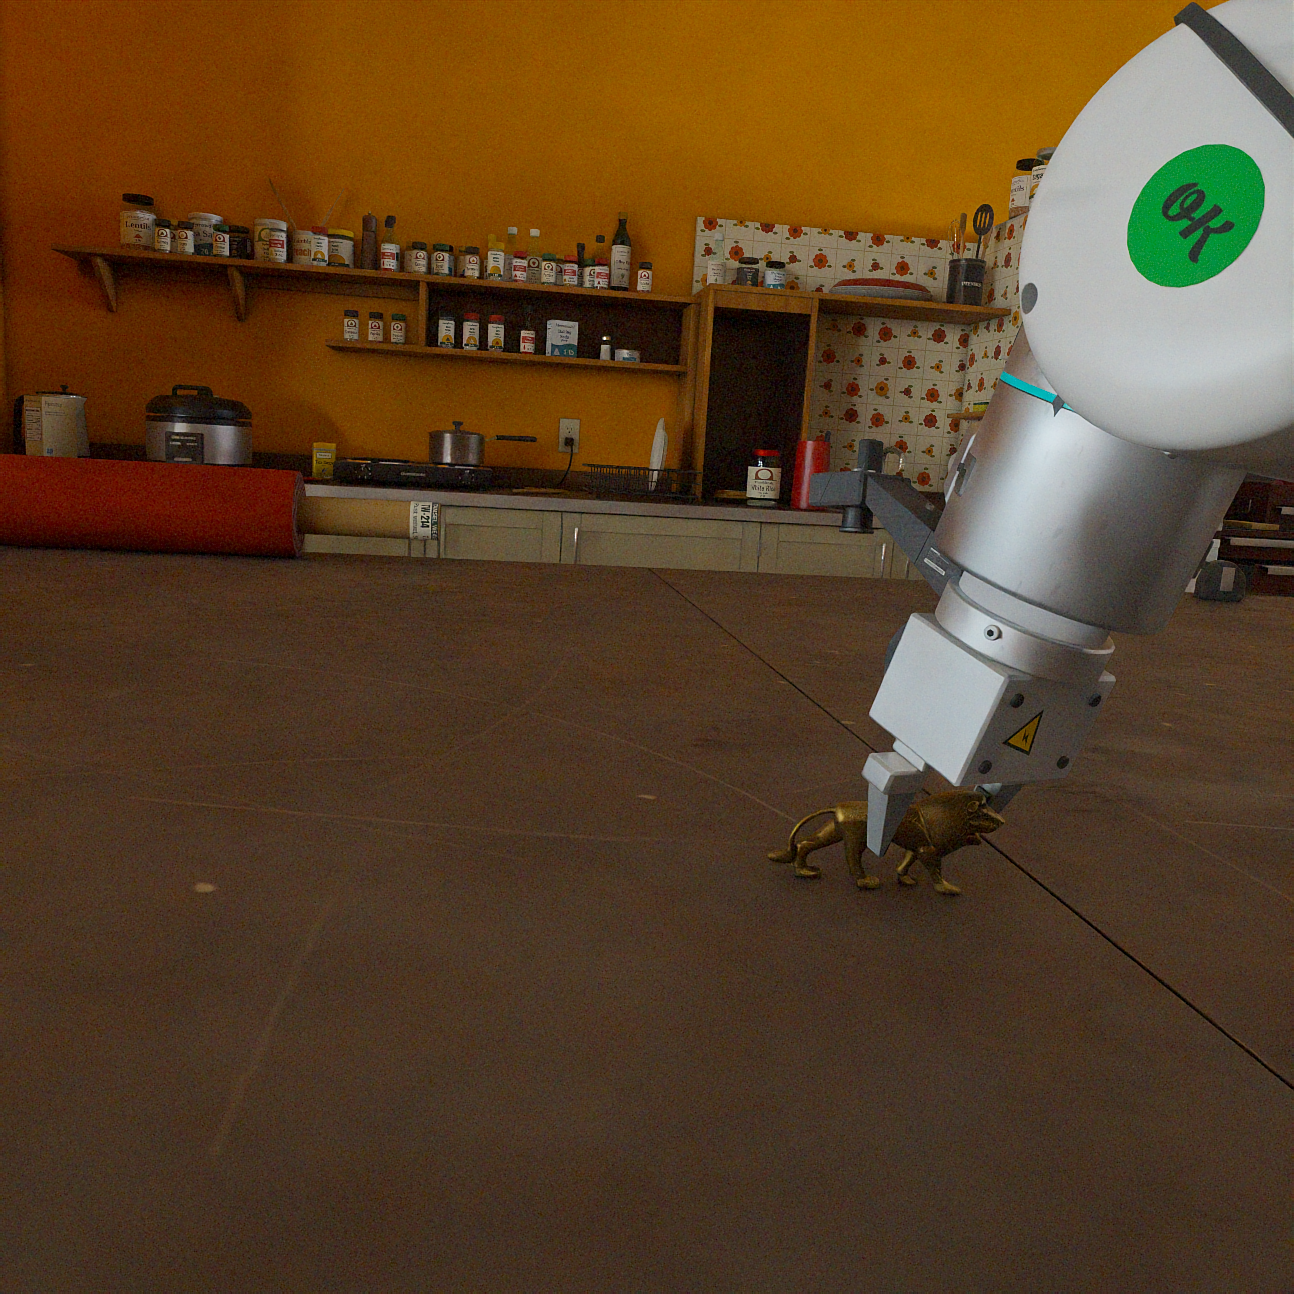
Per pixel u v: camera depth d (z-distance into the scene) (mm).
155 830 515
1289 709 969
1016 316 3576
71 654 884
